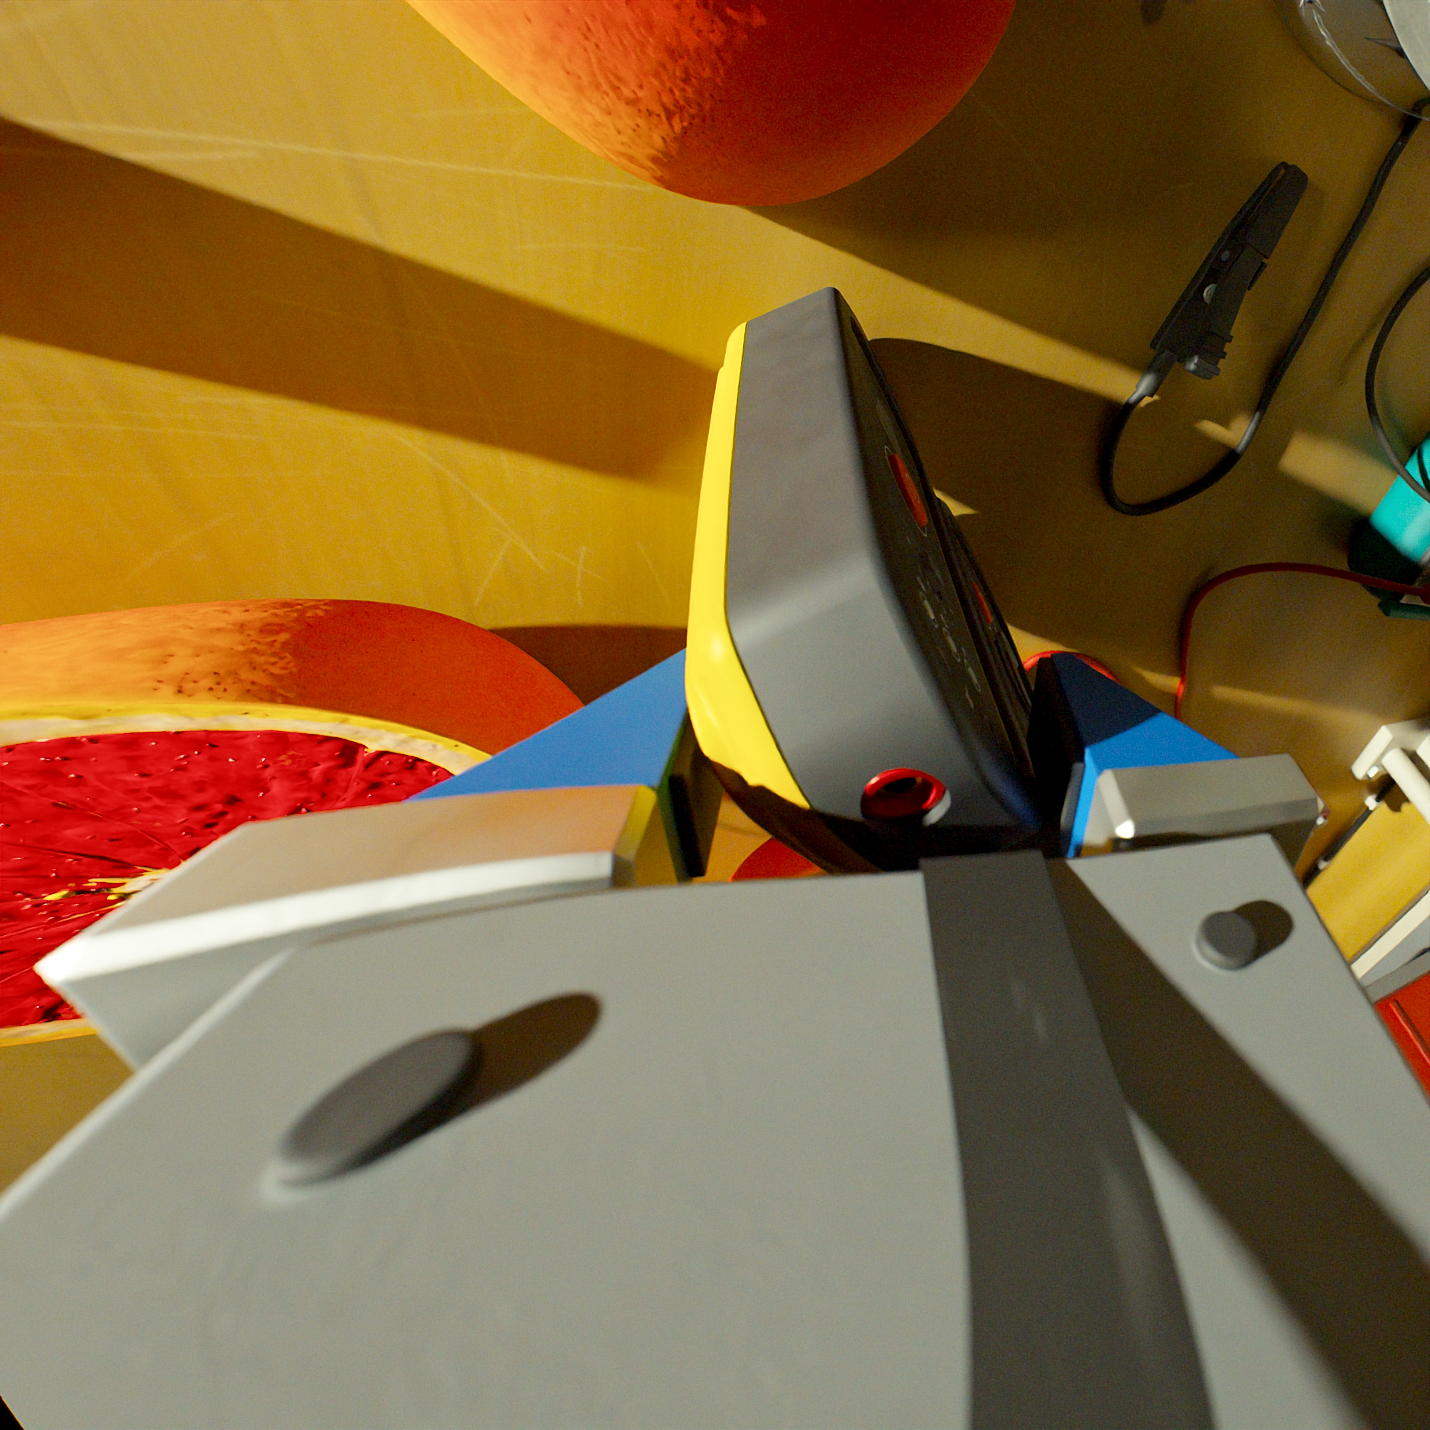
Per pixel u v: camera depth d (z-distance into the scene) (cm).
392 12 10.3
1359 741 49.6
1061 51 15.4
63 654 10.2
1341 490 31.2
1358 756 51.3
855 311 17.0
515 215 12.1
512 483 14.8
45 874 11.3
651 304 14.3
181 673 10.4
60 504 12.1
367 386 12.6
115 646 10.5
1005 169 16.7
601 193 12.6
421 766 12.2
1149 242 19.9
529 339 13.4
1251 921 6.7
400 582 14.9
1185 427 24.9
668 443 16.3
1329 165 21.0
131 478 12.2
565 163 12.0
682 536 18.0
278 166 10.7
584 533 16.4
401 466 13.6
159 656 10.5
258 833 5.2
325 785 11.8
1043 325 20.0
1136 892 6.7
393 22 10.3
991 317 19.0
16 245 10.4
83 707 9.9
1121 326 21.2
